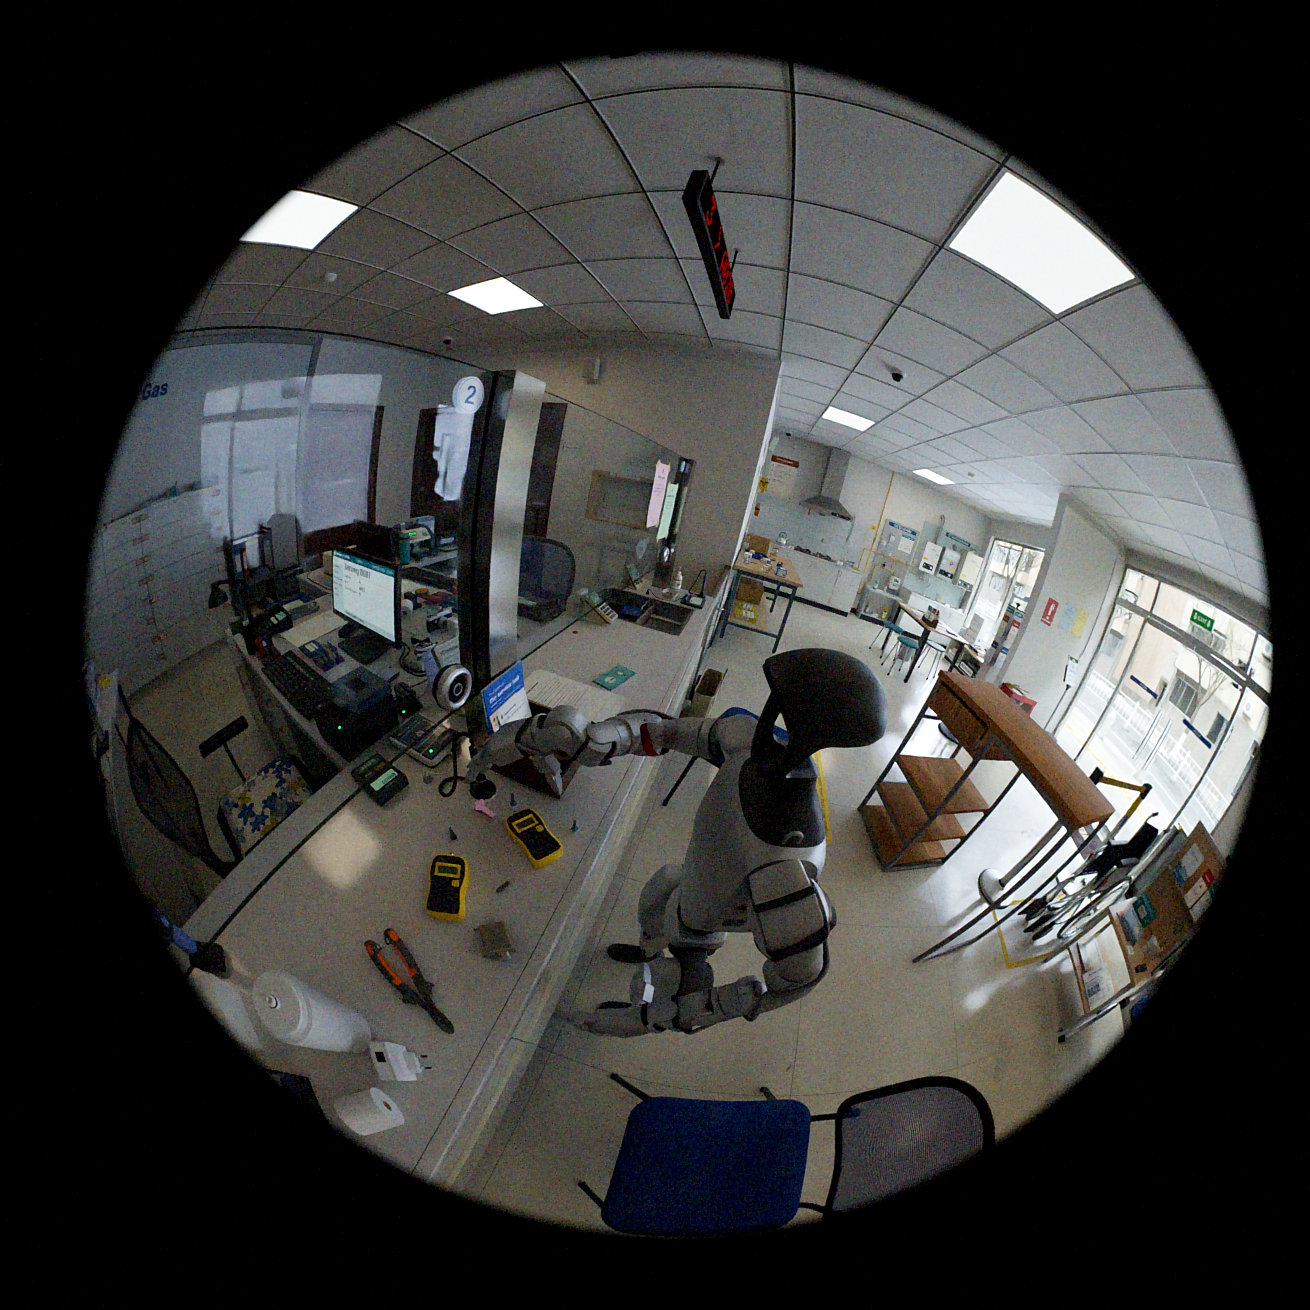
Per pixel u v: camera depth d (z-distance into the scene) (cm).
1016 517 383.7
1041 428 133.3
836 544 598.7
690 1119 27.7
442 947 35.1
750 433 272.1
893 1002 78.3
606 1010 35.4
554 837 59.4
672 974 47.3
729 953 103.7
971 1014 60.7
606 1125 35.5
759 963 100.2
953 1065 40.2
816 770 37.3
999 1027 47.2
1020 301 50.8
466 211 60.1
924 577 568.7
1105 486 126.0
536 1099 39.2
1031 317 54.6
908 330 123.9
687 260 119.8
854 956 101.8
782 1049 66.1
